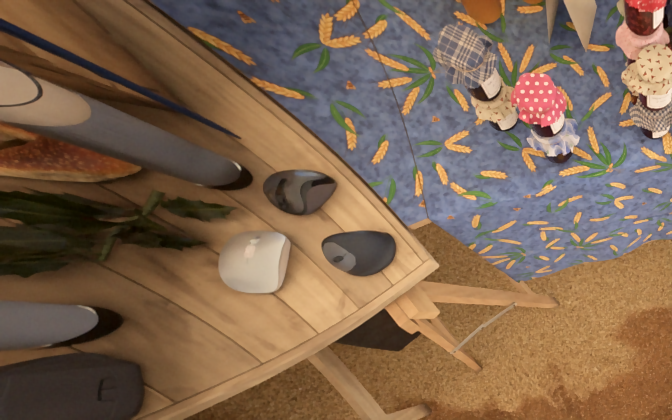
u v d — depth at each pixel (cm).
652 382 145.5
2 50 74.6
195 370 73.1
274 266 74.7
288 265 76.8
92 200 76.8
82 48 77.6
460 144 82.1
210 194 79.4
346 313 74.8
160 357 73.7
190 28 85.0
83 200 77.2
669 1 71.4
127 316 75.0
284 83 84.0
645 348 148.3
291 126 82.6
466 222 83.7
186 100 82.8
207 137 81.5
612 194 90.9
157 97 75.5
